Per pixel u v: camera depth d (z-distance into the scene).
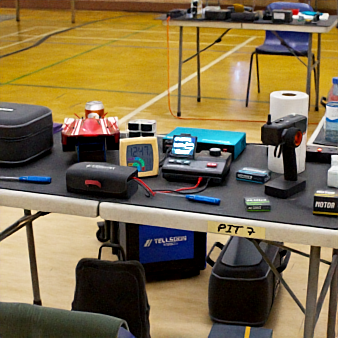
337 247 1.918
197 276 3.360
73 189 2.159
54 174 2.323
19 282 3.304
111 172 2.117
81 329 1.395
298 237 1.941
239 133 2.534
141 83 7.131
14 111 2.446
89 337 1.397
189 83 7.123
